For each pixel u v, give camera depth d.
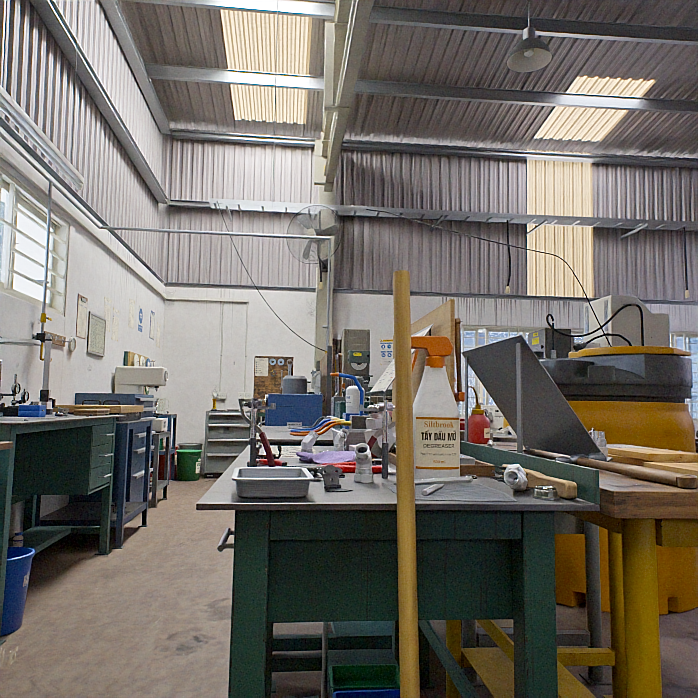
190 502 5.845
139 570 3.477
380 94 7.542
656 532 0.974
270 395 3.783
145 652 2.351
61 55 4.824
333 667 1.759
